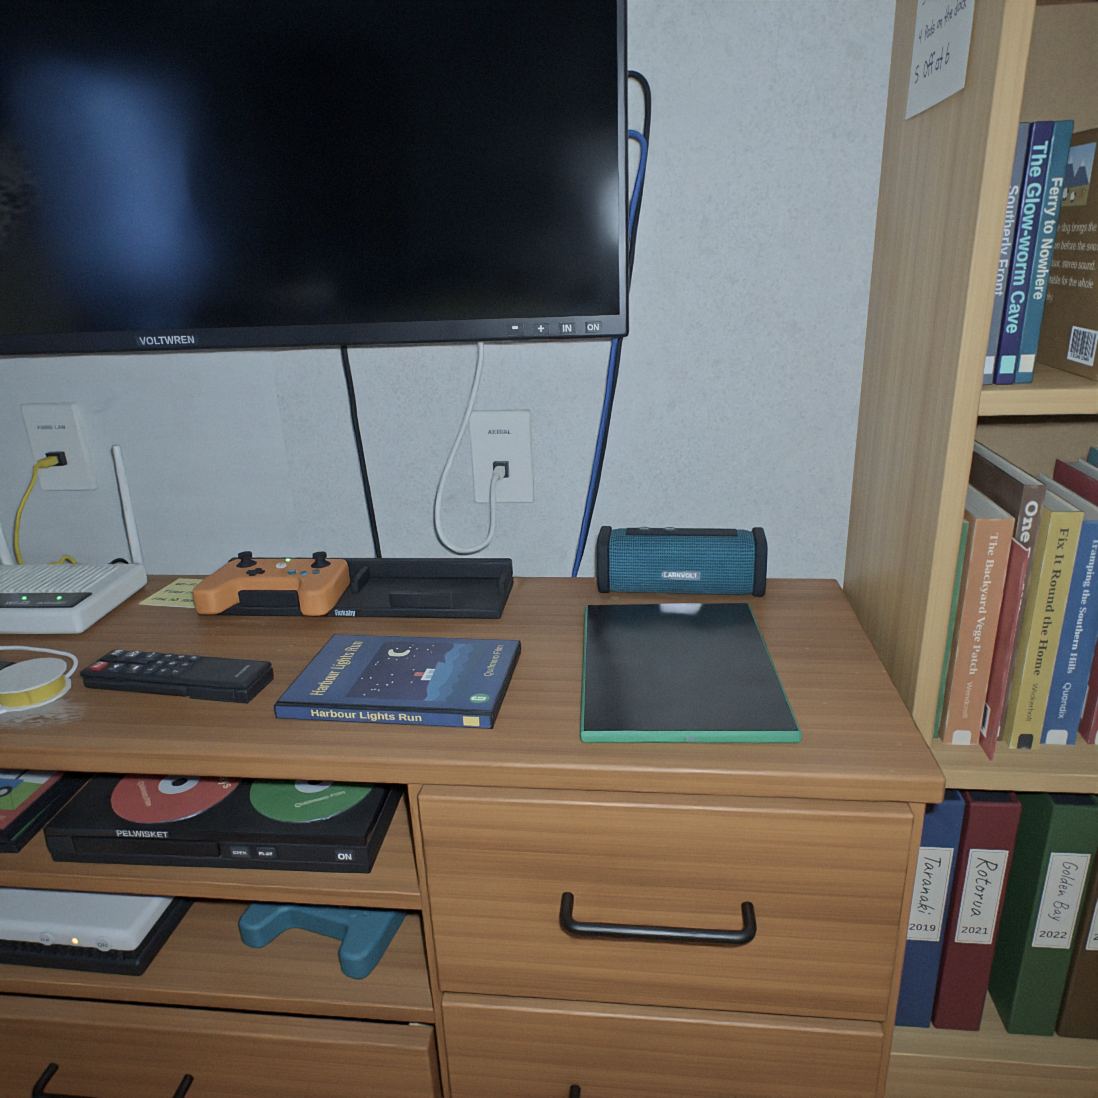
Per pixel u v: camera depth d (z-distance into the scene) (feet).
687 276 3.042
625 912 2.187
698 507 3.341
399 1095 2.534
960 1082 2.989
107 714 2.406
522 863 2.170
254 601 2.983
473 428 3.294
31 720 2.392
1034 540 2.424
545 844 2.140
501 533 3.479
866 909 2.094
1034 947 2.847
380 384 3.316
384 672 2.476
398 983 2.597
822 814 2.013
